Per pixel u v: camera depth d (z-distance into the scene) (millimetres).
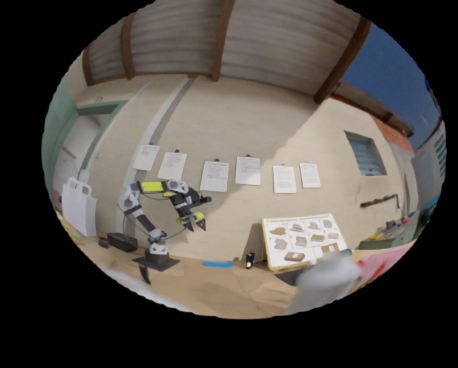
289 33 803
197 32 839
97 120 1668
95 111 960
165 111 983
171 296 95
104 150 701
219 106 1101
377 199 793
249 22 735
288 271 341
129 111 928
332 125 1253
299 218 645
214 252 533
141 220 357
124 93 1055
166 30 766
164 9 406
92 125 1597
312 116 1260
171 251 487
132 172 680
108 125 815
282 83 1391
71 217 187
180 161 777
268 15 631
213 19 698
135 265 207
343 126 1296
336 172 932
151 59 1094
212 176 763
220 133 946
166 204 631
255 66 1225
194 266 375
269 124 1076
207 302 108
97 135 732
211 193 714
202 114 1020
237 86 1329
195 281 235
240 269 397
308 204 761
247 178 791
